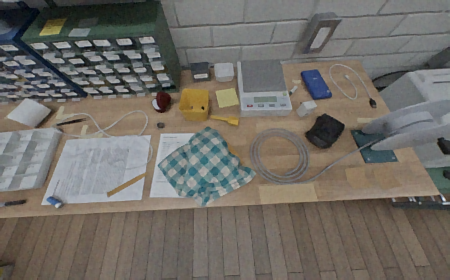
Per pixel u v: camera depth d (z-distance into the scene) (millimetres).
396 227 1141
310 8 467
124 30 377
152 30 374
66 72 470
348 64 616
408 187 420
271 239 1132
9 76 473
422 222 1150
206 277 1052
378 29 536
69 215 1237
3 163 470
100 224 1204
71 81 524
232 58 616
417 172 436
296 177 439
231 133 503
